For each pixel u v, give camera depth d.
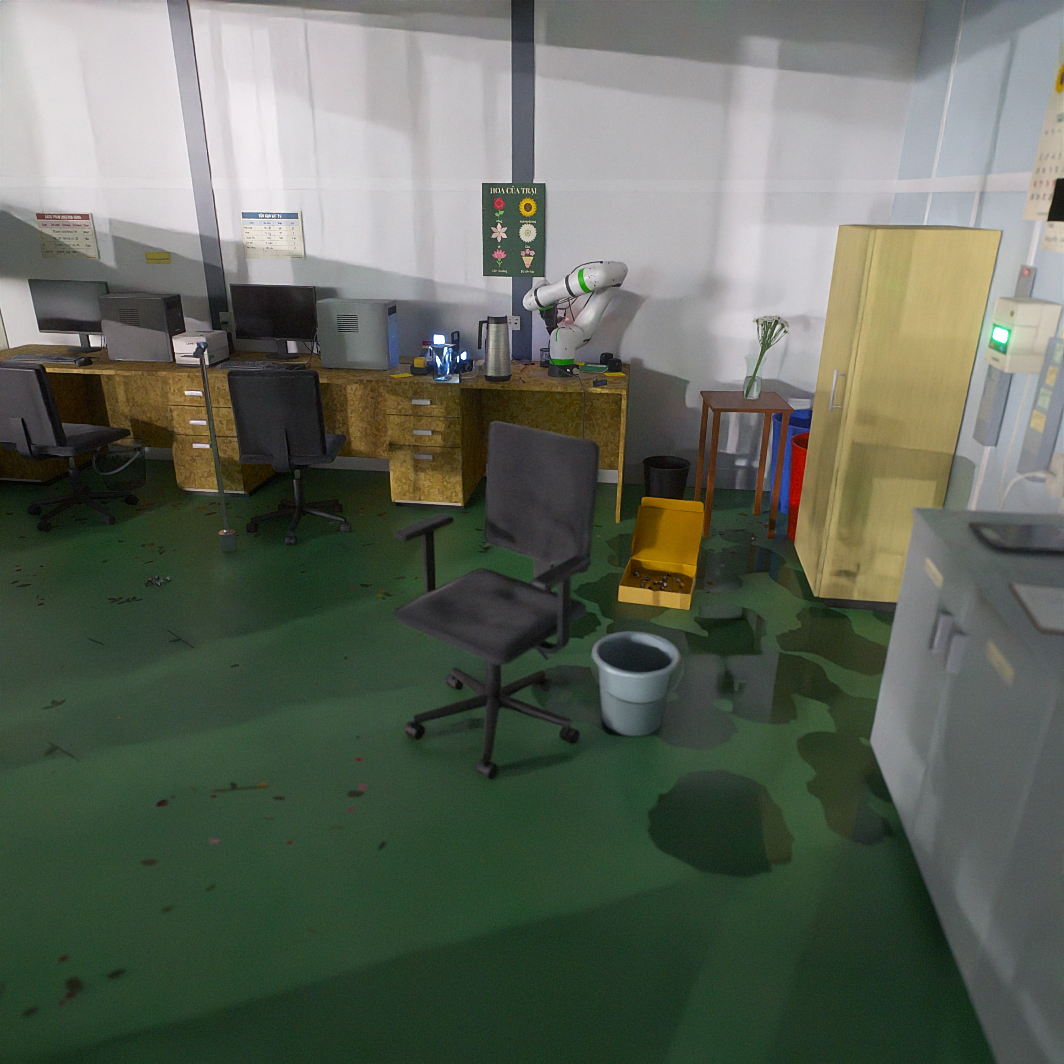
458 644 2.444
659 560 3.883
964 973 1.832
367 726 2.794
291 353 5.041
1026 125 2.844
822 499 3.556
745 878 2.182
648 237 4.605
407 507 4.748
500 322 4.269
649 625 3.461
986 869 1.753
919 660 2.228
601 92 4.369
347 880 2.168
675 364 4.846
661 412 4.965
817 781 2.545
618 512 4.524
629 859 2.242
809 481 3.849
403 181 4.672
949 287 3.067
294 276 4.971
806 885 2.161
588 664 3.171
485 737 2.596
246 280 5.022
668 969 1.924
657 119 4.379
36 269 5.186
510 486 2.723
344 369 4.666
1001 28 3.107
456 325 4.943
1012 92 2.974
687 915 2.069
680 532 3.952
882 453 3.331
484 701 2.747
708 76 4.272
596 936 2.009
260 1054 1.730
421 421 4.488
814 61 4.182
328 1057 1.725
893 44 4.108
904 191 4.170
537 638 2.462
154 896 2.116
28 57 4.715
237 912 2.070
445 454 4.541
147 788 2.498
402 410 4.480
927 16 3.996
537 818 2.387
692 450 5.026
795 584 3.835
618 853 2.262
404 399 4.455
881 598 3.564
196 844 2.285
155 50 4.605
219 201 4.866
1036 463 2.530
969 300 3.074
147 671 3.107
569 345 4.376
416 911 2.075
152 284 5.116
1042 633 1.659
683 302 4.709
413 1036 1.768
